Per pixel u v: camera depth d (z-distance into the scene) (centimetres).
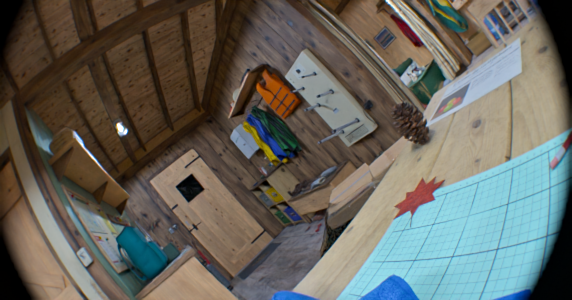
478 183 23.0
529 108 21.7
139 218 371.7
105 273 100.8
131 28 155.5
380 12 440.5
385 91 213.7
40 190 99.1
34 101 116.8
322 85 240.2
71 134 136.4
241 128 410.6
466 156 30.0
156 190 398.1
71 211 112.9
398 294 14.4
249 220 434.6
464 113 40.9
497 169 21.3
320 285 33.5
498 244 14.1
